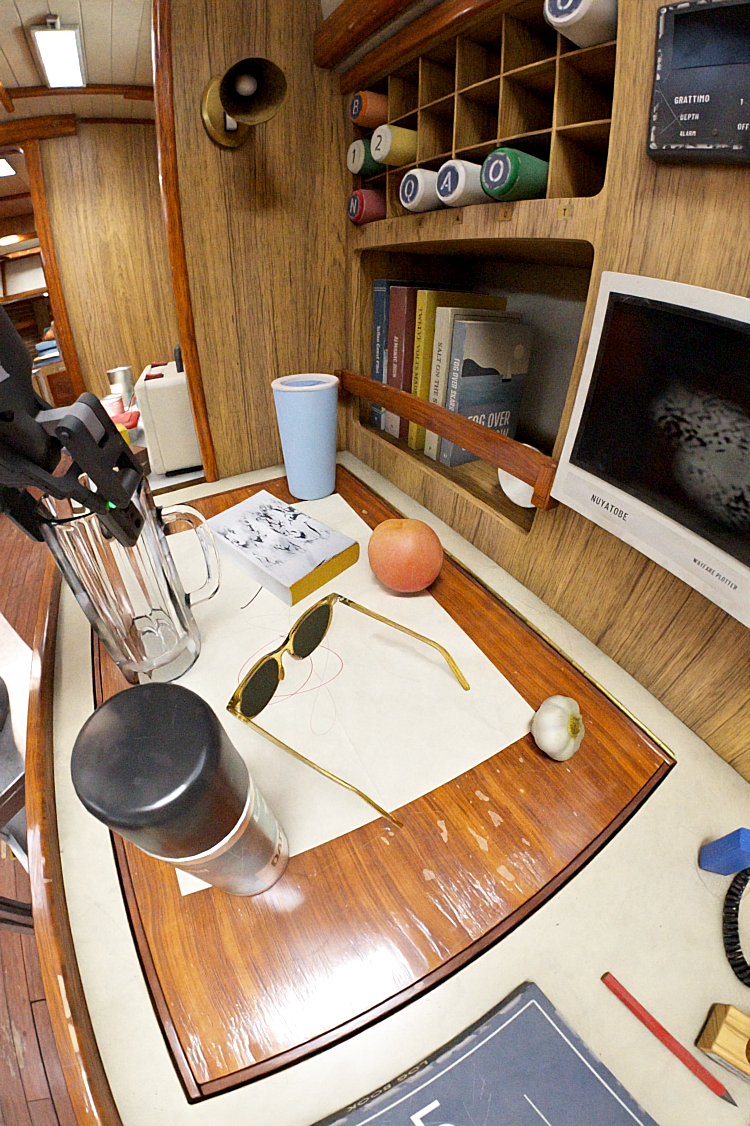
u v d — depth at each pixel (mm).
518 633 376
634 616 311
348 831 234
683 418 208
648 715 293
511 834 228
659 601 285
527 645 363
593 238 229
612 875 196
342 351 616
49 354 3899
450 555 471
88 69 588
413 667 345
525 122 255
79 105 766
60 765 253
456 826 236
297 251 488
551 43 205
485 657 352
